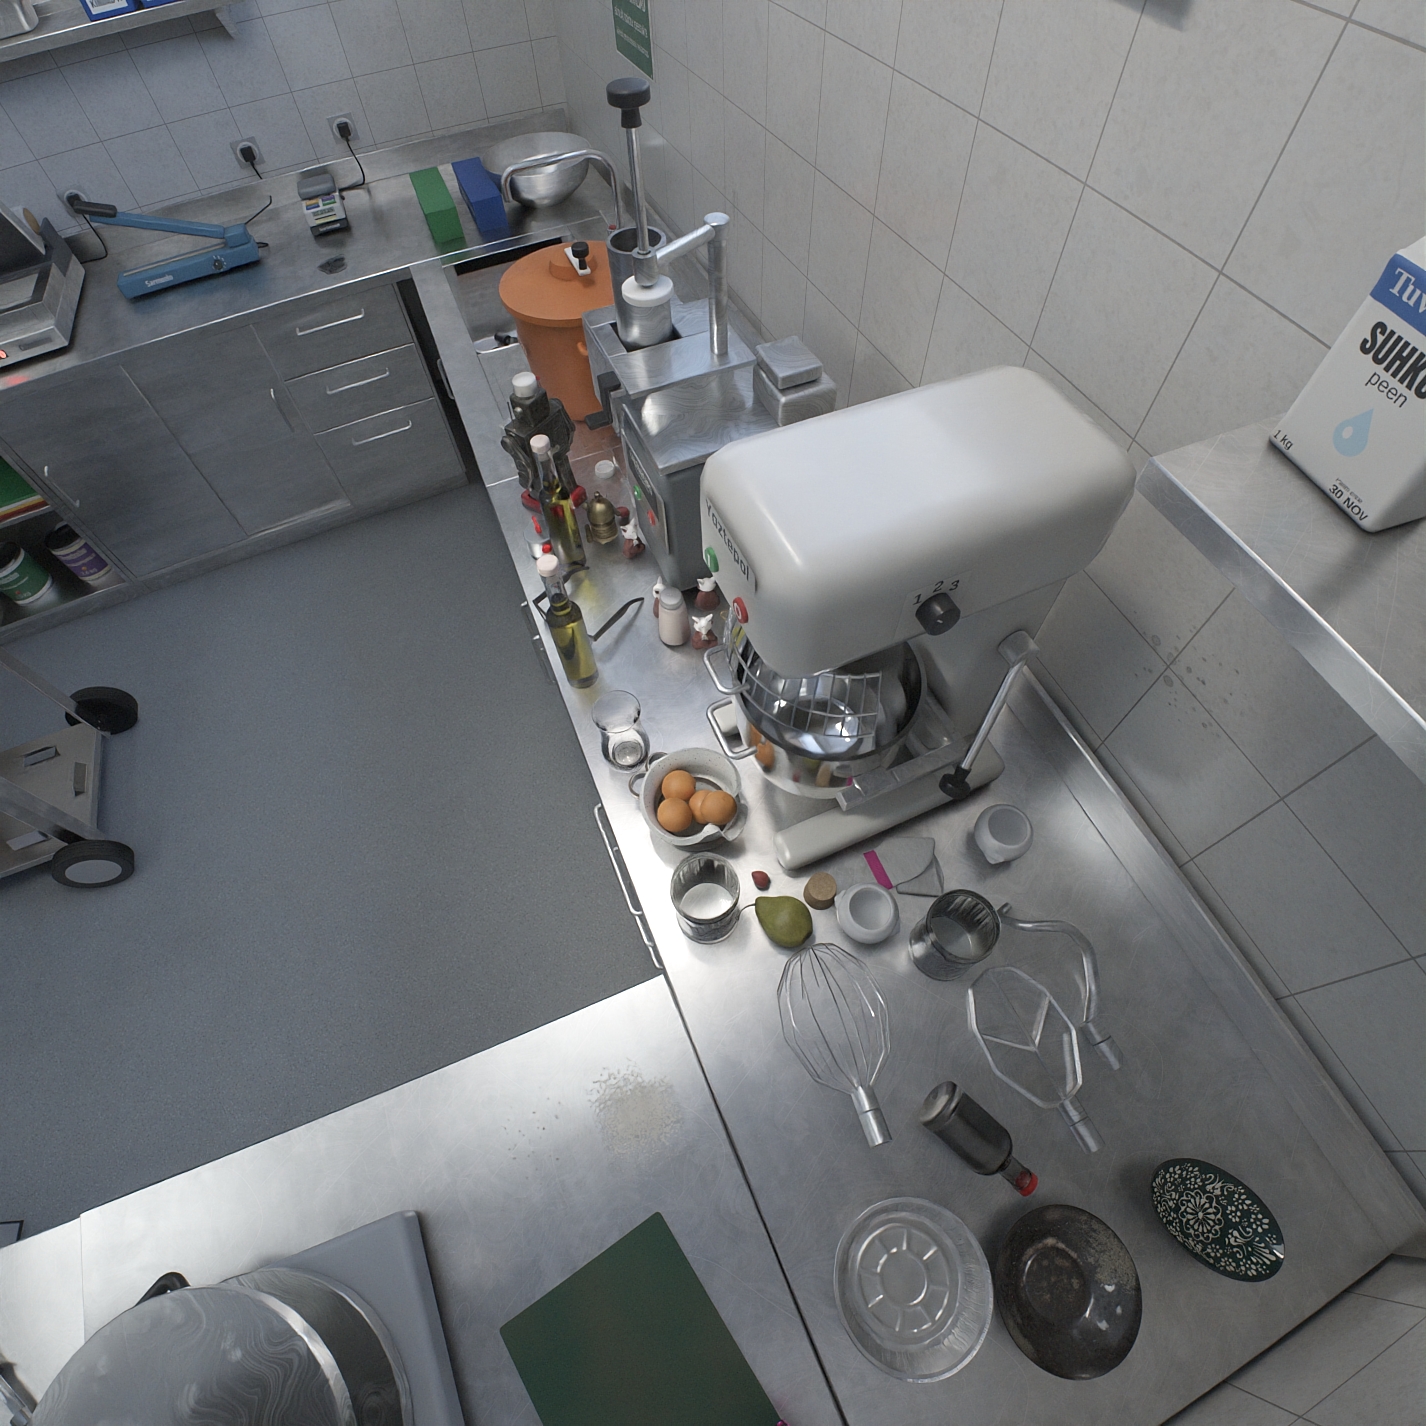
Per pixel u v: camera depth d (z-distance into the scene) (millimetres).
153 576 2510
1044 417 687
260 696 2344
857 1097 839
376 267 2049
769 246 1472
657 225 1959
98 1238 834
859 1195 856
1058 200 785
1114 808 1038
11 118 1863
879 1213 832
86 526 2265
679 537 1209
